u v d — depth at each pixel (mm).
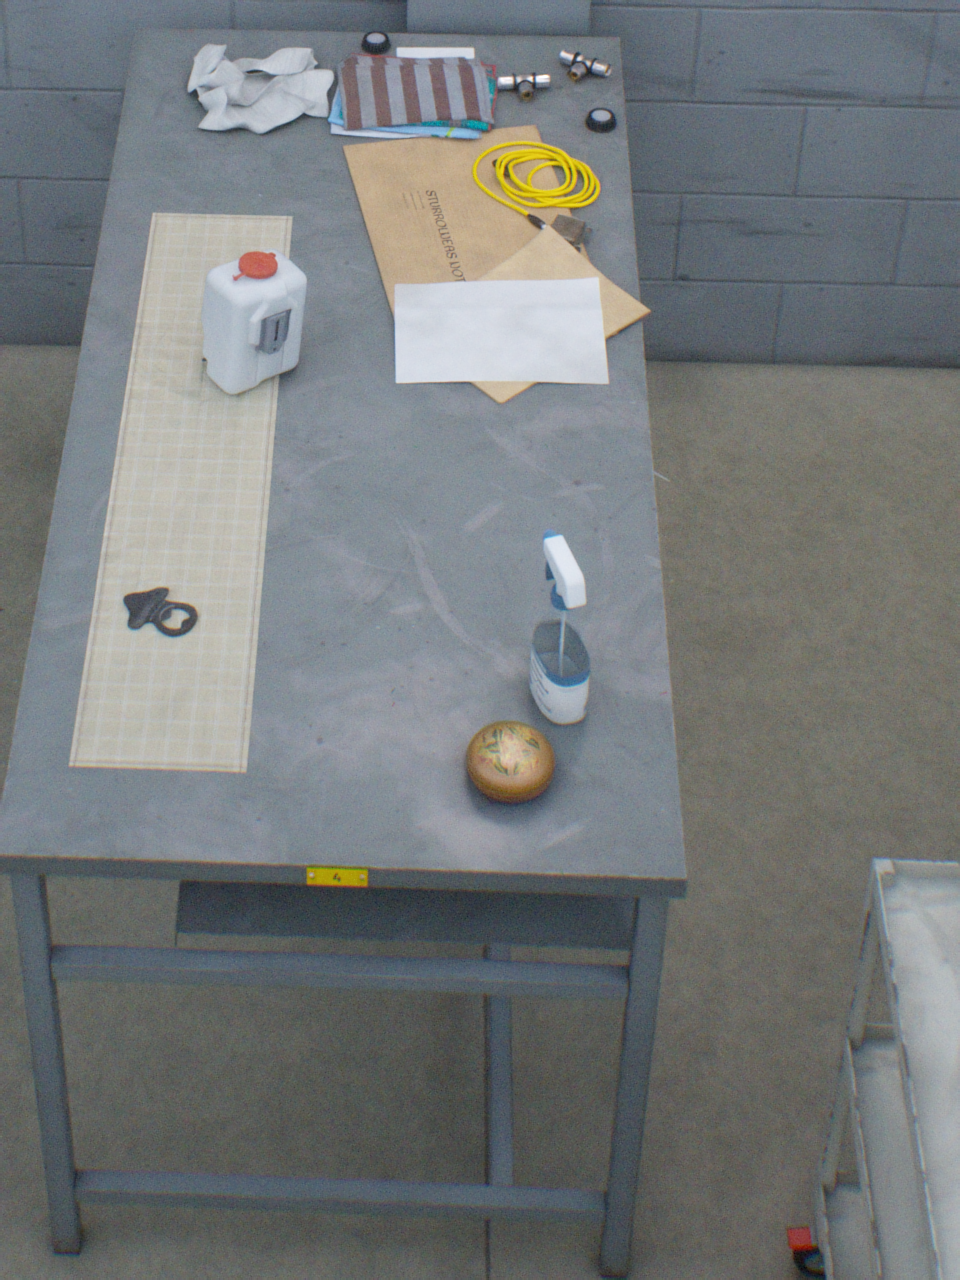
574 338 3755
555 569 3109
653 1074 3803
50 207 4858
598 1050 3834
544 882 3048
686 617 4491
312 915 3238
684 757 4254
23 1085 3802
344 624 3343
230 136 4157
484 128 4139
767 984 3919
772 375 4969
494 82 4252
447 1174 3684
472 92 4205
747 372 4976
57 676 3281
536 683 3212
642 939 3125
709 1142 3718
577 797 3123
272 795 3131
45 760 3177
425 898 3256
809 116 4644
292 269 3632
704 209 4781
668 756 3170
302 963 3214
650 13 4531
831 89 4607
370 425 3631
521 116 4189
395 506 3507
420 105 4176
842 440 4828
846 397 4918
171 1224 3631
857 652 4425
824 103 4625
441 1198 3491
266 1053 3837
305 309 3826
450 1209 3491
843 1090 3354
